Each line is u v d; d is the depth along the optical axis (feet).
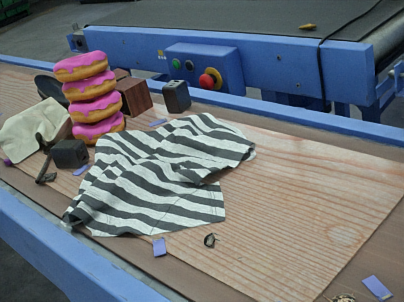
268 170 2.367
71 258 2.102
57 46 16.635
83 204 2.278
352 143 2.424
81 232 2.298
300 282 1.710
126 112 3.270
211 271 1.859
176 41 4.065
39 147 3.185
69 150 2.736
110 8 20.267
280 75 3.464
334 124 2.597
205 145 2.587
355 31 3.232
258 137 2.663
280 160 2.419
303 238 1.903
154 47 4.315
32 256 2.603
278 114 2.847
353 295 1.606
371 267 1.703
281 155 2.456
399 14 3.440
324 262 1.767
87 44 5.086
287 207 2.091
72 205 2.384
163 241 2.067
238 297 1.728
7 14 22.857
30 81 4.529
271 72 3.509
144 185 2.387
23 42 18.609
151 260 2.002
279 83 3.510
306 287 1.684
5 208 2.593
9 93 4.366
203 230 2.083
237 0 4.651
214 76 3.668
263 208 2.122
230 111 3.035
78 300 2.343
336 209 2.006
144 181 2.386
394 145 2.363
